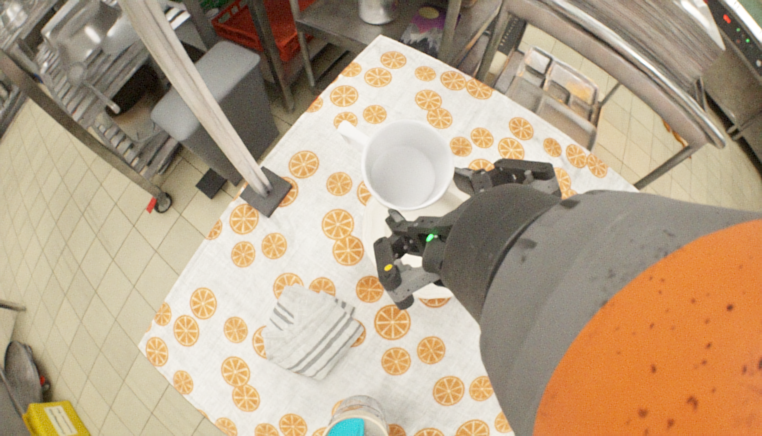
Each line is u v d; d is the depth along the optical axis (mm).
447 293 404
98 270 1186
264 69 1264
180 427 981
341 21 929
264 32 946
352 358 411
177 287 439
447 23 635
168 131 862
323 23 928
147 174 1106
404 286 194
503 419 377
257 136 1235
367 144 266
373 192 264
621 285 57
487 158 503
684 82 397
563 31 473
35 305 1102
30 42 1506
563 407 55
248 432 373
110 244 1228
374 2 792
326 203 480
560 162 502
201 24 891
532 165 209
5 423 630
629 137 1400
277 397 392
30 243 1220
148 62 1194
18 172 1391
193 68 228
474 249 140
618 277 60
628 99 1491
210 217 1268
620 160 1352
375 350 415
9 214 1284
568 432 50
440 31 911
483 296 127
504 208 139
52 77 820
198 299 434
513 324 87
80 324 1095
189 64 221
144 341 409
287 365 387
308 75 1178
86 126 714
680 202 65
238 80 918
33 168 1391
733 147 1434
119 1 138
